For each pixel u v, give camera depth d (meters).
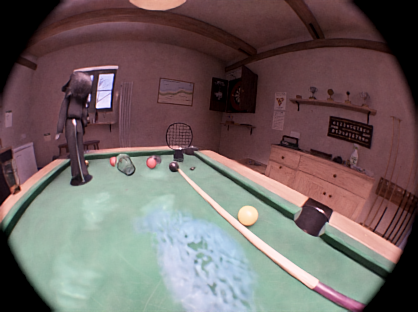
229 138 2.836
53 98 0.952
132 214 0.266
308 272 0.122
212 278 0.146
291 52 1.193
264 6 0.631
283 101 1.572
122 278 0.110
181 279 0.138
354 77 0.534
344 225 0.172
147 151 0.737
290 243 0.207
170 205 0.332
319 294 0.066
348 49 0.411
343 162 0.751
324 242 0.180
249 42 1.576
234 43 1.534
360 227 0.136
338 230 0.165
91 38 0.867
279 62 1.441
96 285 0.074
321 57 0.827
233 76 2.465
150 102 2.106
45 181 0.206
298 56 1.124
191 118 2.630
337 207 0.729
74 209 0.204
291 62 1.263
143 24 1.054
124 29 1.033
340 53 0.551
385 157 0.364
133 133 2.127
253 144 2.229
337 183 0.753
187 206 0.337
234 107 2.513
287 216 0.298
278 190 0.383
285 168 1.304
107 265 0.120
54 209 0.161
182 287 0.124
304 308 0.055
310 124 1.266
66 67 0.888
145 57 1.718
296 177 1.177
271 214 0.317
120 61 1.510
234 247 0.213
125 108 1.858
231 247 0.212
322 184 0.901
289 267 0.138
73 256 0.095
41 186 0.178
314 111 1.179
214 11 0.907
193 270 0.159
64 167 0.370
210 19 1.093
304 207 0.290
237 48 1.678
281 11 0.613
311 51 0.912
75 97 0.241
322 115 1.090
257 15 0.843
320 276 0.101
